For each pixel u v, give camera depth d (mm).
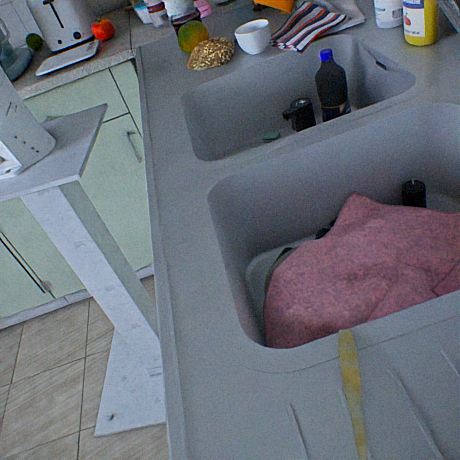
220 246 563
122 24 1606
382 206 721
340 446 347
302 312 569
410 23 795
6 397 1701
